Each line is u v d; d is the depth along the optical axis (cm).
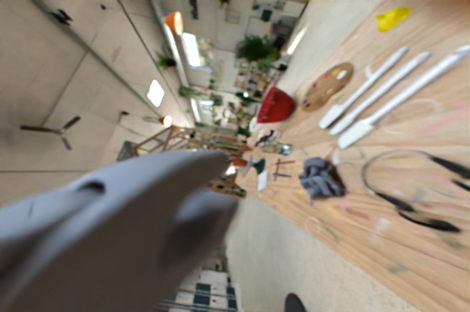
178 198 7.0
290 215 51.9
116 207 5.1
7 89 273.6
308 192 44.0
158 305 6.4
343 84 45.8
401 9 33.0
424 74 25.9
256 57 444.8
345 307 93.1
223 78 910.4
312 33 317.9
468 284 15.8
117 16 431.0
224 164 10.8
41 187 379.5
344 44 52.9
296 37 448.1
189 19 580.3
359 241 27.6
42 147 354.5
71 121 361.7
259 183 95.0
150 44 599.3
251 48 427.1
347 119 38.3
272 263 188.1
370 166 30.0
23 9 262.4
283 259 169.0
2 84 266.1
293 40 474.8
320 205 39.8
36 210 5.9
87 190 8.4
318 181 37.4
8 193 321.0
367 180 29.7
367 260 25.4
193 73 913.2
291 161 62.1
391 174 26.0
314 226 39.5
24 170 335.1
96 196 7.4
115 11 420.8
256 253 242.8
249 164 95.7
